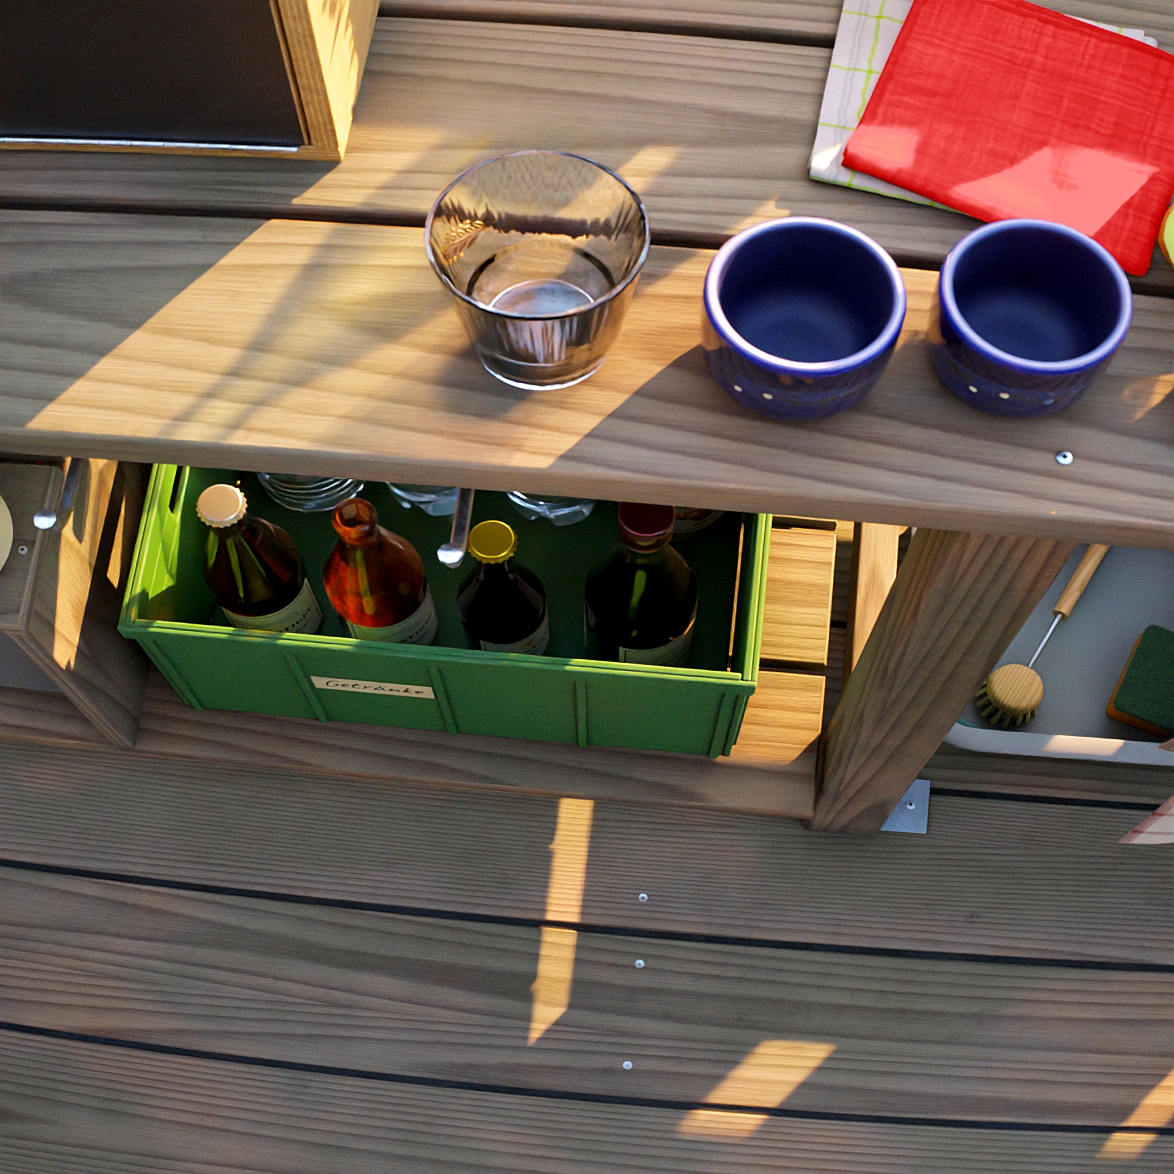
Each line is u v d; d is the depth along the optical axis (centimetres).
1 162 87.1
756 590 126.6
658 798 144.0
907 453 81.0
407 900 156.3
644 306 83.6
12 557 117.2
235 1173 148.0
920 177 84.1
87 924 155.6
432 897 156.4
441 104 87.7
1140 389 82.1
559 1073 151.0
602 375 82.4
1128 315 75.8
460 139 87.0
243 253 84.9
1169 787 159.0
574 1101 150.1
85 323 83.7
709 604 148.3
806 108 87.5
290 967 154.3
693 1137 148.9
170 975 154.1
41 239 85.4
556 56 88.7
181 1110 149.9
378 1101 150.2
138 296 84.2
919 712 120.7
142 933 155.4
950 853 157.3
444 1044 152.0
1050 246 78.4
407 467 81.5
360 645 125.5
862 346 81.4
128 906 156.2
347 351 83.0
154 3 74.8
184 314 83.8
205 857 157.7
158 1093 150.4
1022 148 85.7
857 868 156.9
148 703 147.0
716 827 158.4
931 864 156.9
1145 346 82.8
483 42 89.1
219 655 131.0
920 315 83.4
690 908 155.9
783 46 88.9
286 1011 153.0
